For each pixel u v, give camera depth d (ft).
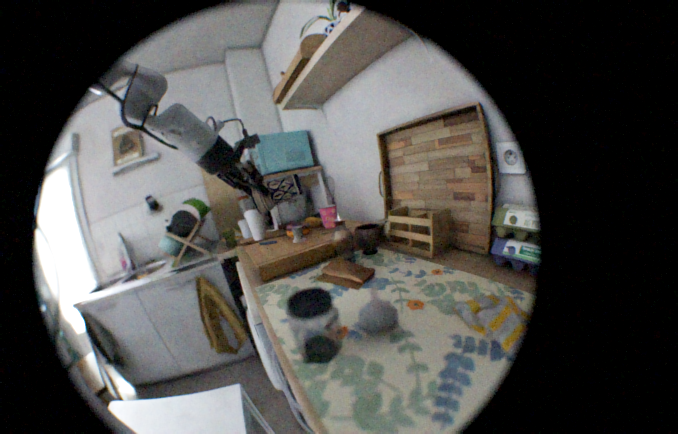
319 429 0.474
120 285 3.163
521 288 0.631
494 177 0.997
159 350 3.559
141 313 3.302
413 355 0.644
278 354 0.884
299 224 2.651
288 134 3.298
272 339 1.002
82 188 3.633
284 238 2.630
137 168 4.211
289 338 0.973
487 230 1.069
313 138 3.553
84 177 3.591
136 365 3.400
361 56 1.470
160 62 3.155
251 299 1.978
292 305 0.750
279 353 0.887
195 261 3.634
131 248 4.553
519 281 0.685
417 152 1.645
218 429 0.733
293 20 2.243
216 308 3.825
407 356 0.652
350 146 2.680
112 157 3.839
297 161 3.465
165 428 0.703
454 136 1.188
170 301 3.487
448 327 0.697
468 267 1.081
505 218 0.794
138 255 4.662
